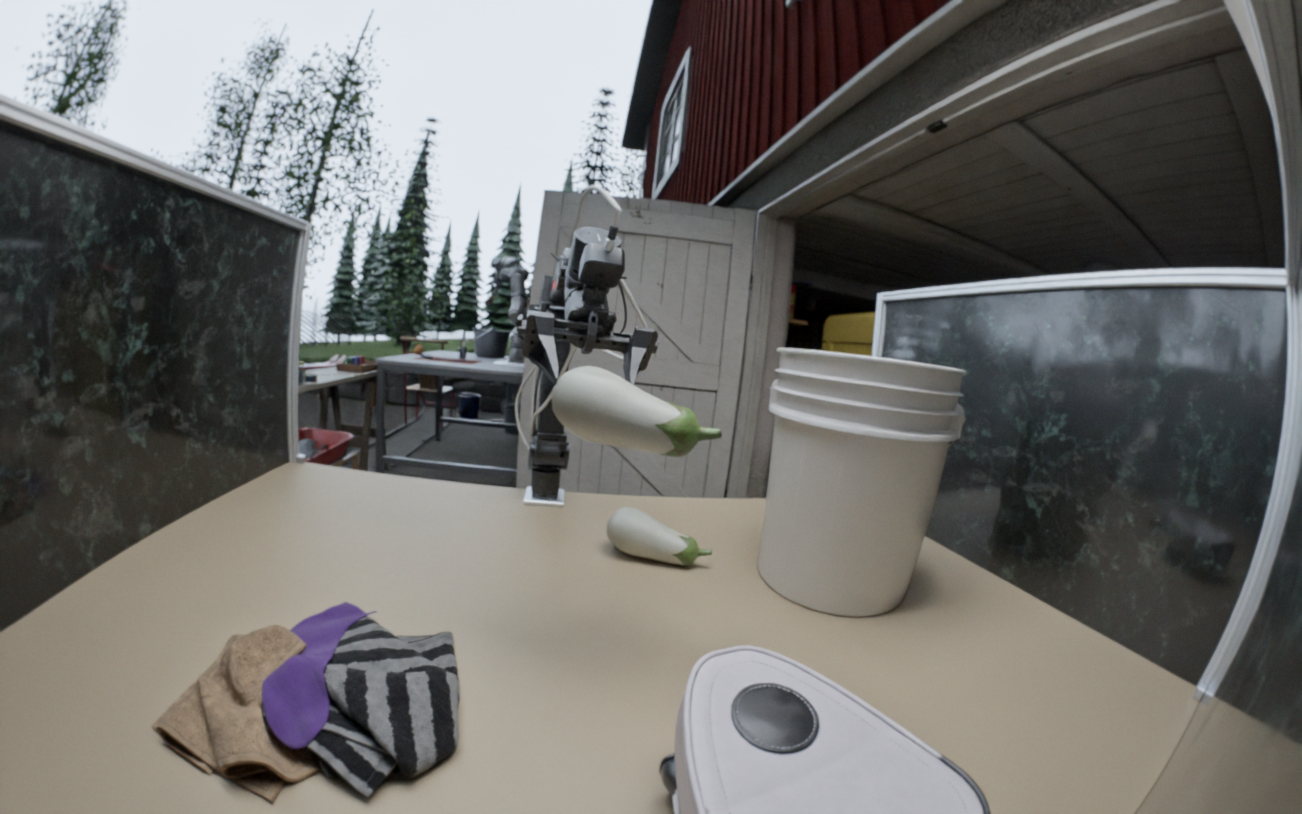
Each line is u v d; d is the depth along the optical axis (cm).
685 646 46.8
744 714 25.1
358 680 26.9
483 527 72.1
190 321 47.8
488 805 22.2
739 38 253.0
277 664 25.8
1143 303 39.2
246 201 56.1
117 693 10.8
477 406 484.9
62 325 19.1
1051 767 19.2
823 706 26.2
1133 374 41.2
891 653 44.6
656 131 578.4
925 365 48.5
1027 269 221.4
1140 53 35.6
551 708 34.5
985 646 42.9
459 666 37.7
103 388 28.4
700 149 338.3
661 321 218.9
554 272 219.6
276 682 22.8
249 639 25.7
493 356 343.1
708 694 27.1
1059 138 92.9
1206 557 22.0
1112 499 42.6
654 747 31.1
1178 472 31.0
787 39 181.3
